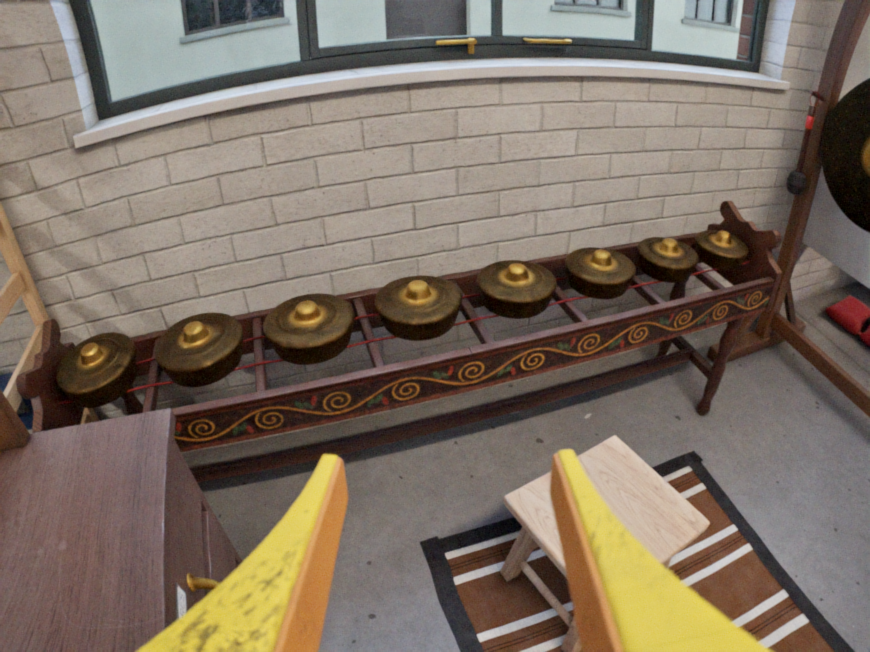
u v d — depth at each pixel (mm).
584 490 102
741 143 1499
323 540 96
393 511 1342
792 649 913
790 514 1219
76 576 353
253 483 1410
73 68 856
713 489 1329
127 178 1023
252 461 1265
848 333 1887
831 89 1248
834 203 1654
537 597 1115
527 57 1263
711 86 1348
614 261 1266
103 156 974
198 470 1232
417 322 1083
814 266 2012
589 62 1236
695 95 1351
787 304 1772
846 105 1192
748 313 1333
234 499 1360
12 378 902
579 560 89
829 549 1106
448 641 1036
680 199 1547
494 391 1715
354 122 1136
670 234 1613
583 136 1327
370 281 1376
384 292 1169
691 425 1545
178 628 65
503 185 1340
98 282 1123
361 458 1494
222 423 986
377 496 1383
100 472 453
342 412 1061
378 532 1288
